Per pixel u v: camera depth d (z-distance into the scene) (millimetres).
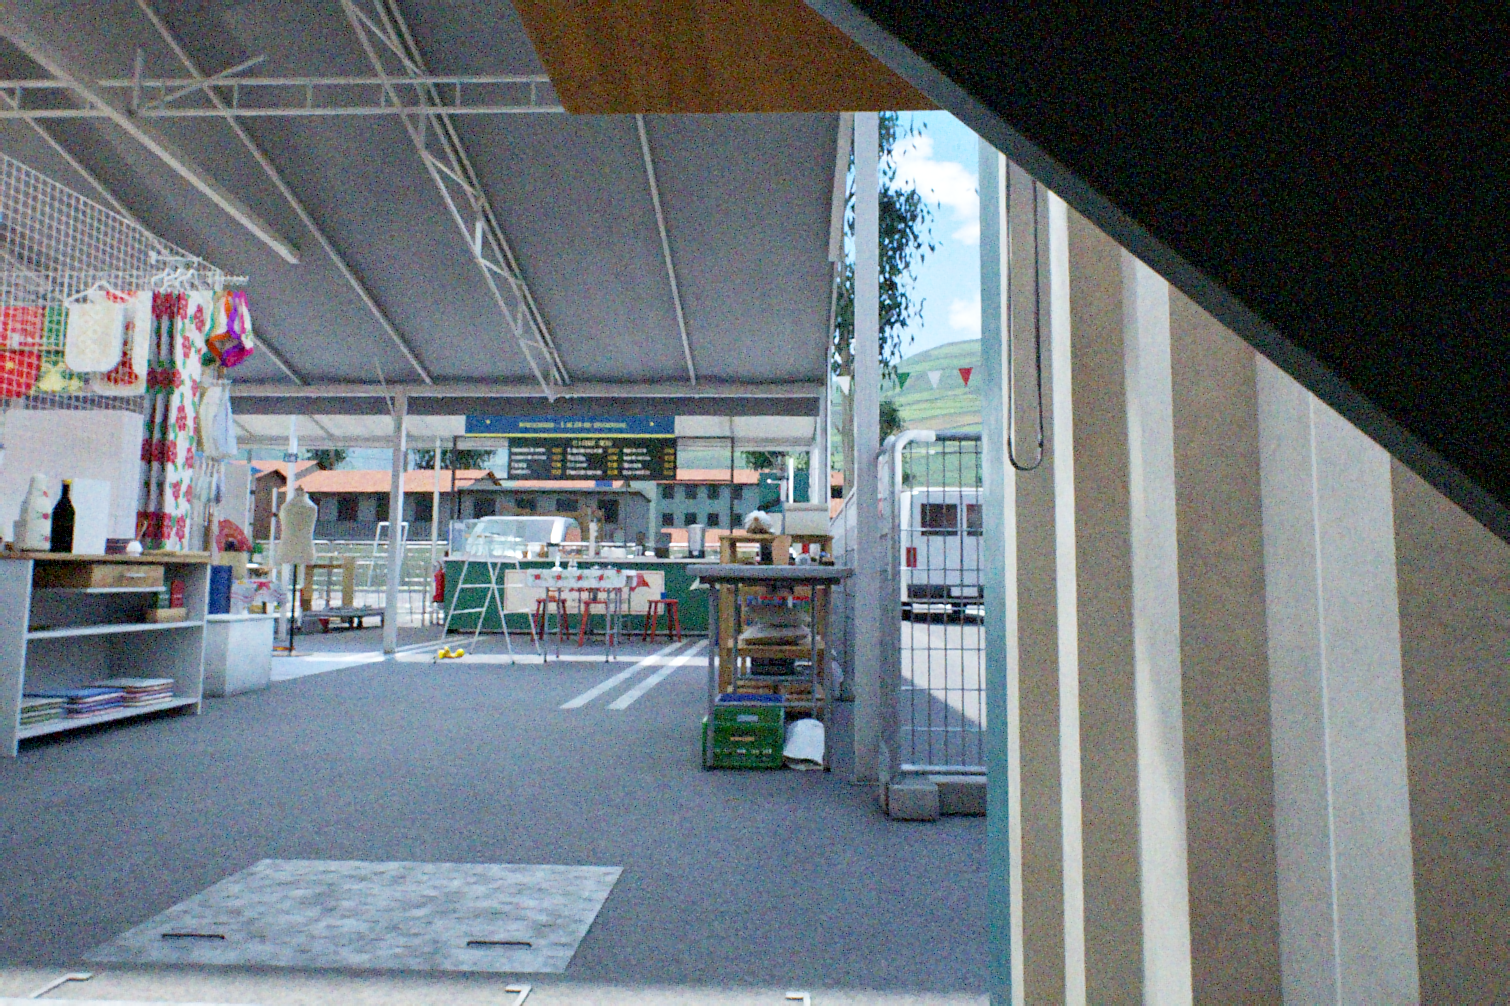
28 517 3604
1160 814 781
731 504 11093
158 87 5165
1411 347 172
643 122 5330
